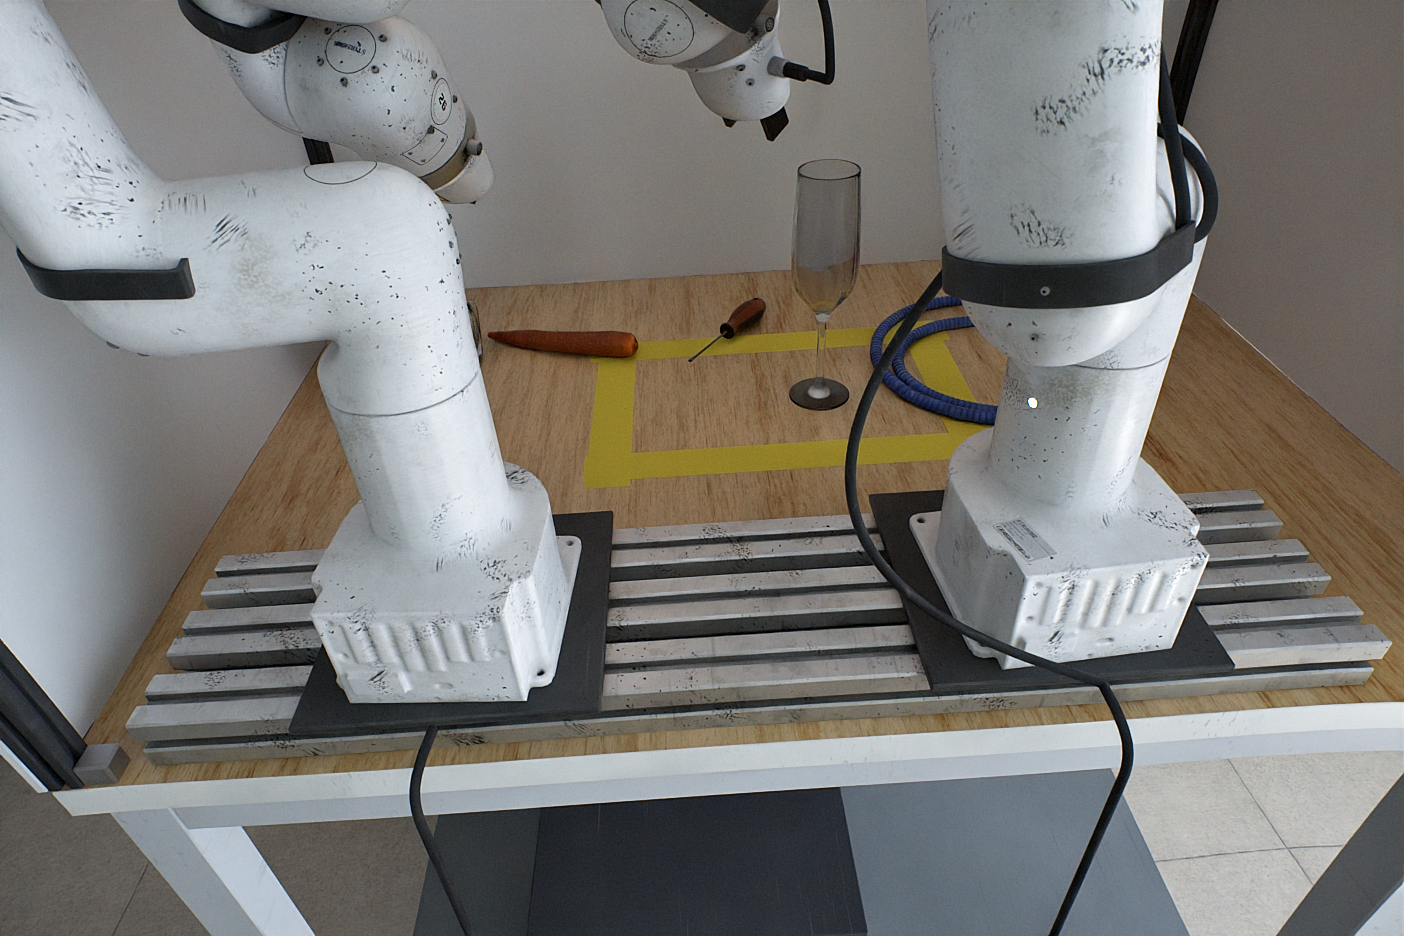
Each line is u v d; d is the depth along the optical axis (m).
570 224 1.022
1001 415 0.492
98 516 0.576
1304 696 0.531
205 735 0.514
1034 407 0.461
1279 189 0.814
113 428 0.596
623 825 1.051
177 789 0.525
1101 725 0.527
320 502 0.735
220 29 0.461
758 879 0.990
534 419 0.822
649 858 1.016
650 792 0.566
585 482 0.739
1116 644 0.499
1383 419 0.711
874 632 0.536
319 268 0.378
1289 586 0.558
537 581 0.486
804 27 0.905
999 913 1.070
